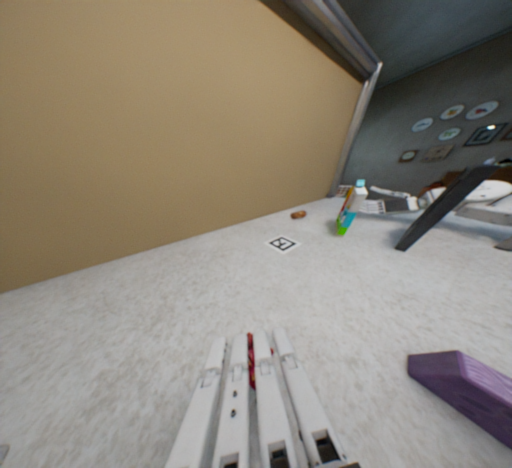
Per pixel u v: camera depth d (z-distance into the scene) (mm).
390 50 1360
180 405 115
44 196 231
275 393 68
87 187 255
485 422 90
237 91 317
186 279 259
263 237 409
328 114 531
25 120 189
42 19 164
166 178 322
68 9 170
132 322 186
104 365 144
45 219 245
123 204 299
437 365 104
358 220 485
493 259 252
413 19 1083
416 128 1868
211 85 285
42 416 114
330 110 527
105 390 126
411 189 2191
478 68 1393
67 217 259
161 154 294
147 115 254
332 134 610
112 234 315
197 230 446
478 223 397
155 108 255
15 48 164
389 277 229
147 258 341
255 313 186
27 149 201
